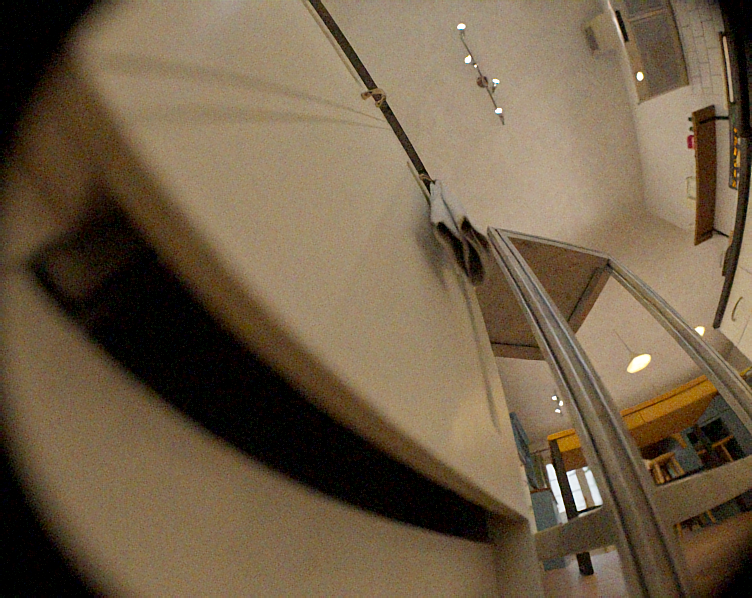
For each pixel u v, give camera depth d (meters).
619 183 1.933
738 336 0.822
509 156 1.929
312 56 0.220
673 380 3.641
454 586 0.147
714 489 0.145
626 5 0.763
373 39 1.463
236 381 0.153
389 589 0.102
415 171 0.643
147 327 0.112
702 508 0.133
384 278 0.154
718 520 0.953
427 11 1.329
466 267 0.351
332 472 0.189
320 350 0.080
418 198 0.511
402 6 1.313
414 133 1.878
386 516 0.214
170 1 0.055
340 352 0.089
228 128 0.074
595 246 2.320
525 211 2.190
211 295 0.066
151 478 0.051
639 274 2.455
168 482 0.055
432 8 1.314
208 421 0.124
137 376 0.098
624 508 0.154
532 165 1.951
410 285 0.220
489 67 1.542
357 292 0.118
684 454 1.383
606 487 0.182
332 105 0.208
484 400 0.305
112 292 0.076
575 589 0.454
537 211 2.179
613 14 0.810
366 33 1.436
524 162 1.944
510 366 3.386
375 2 1.297
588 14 1.187
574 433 1.220
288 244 0.086
